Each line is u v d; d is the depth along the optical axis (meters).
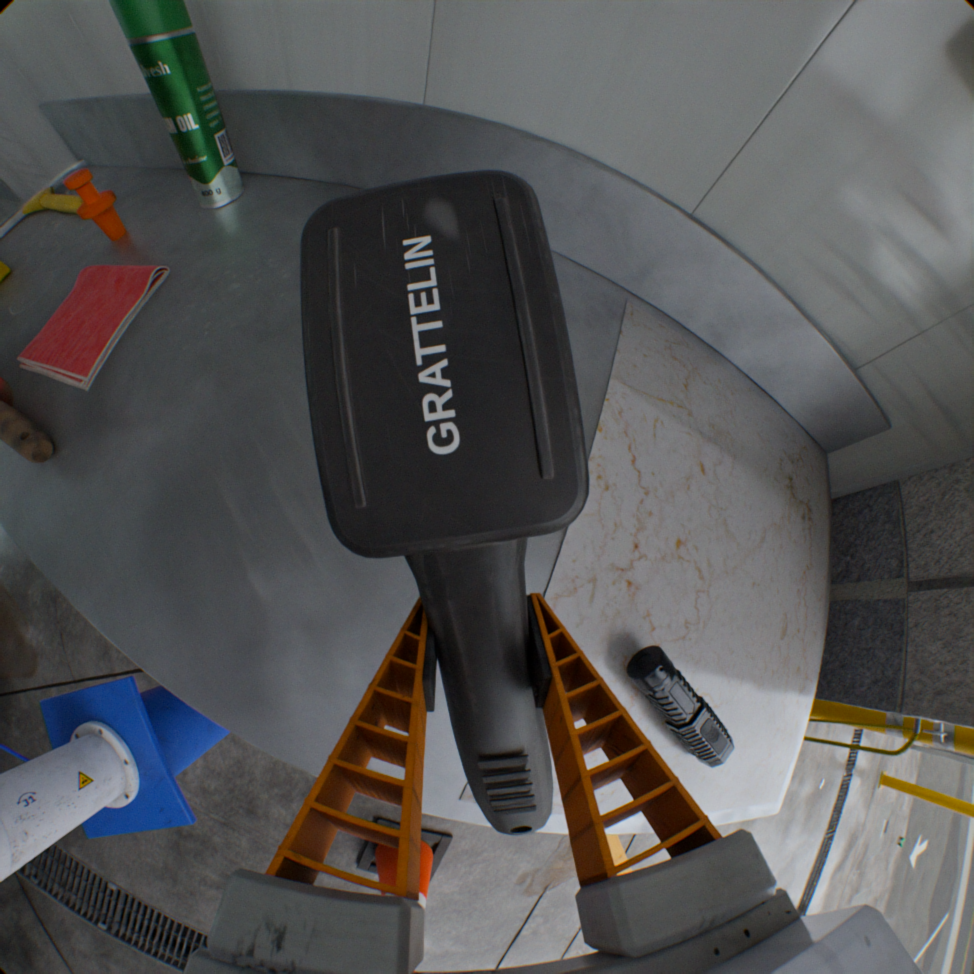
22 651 0.521
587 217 0.269
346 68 0.164
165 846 0.505
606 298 0.320
